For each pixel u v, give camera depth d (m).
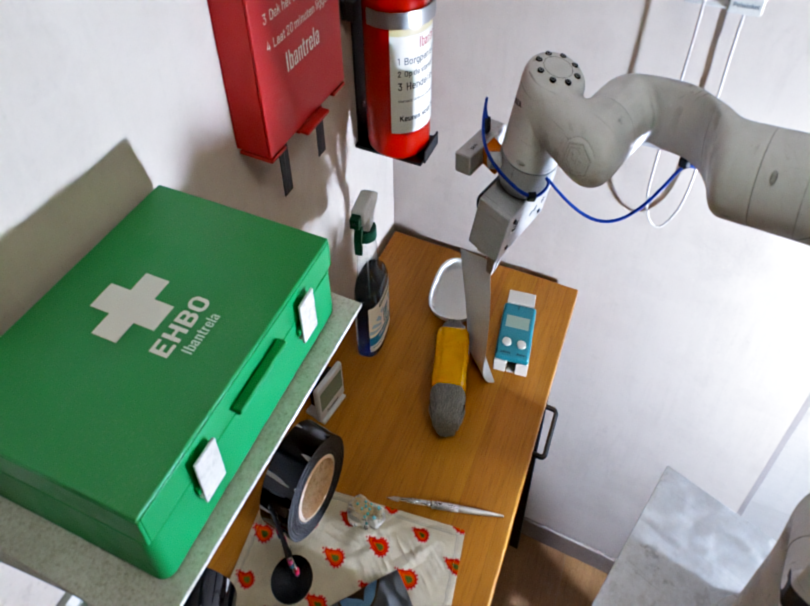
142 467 0.420
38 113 0.497
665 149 0.725
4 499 0.499
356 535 0.875
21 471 0.433
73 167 0.540
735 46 0.865
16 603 0.600
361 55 0.990
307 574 0.837
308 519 0.849
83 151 0.545
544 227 1.168
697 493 1.084
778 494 1.408
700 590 0.978
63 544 0.474
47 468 0.420
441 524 0.884
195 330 0.499
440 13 1.019
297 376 0.575
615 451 1.439
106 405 0.453
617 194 1.067
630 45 0.922
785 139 0.564
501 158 0.771
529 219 0.857
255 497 0.915
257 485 0.927
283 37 0.697
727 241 1.031
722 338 1.142
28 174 0.502
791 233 0.573
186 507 0.448
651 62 0.923
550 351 1.091
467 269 0.977
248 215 0.595
